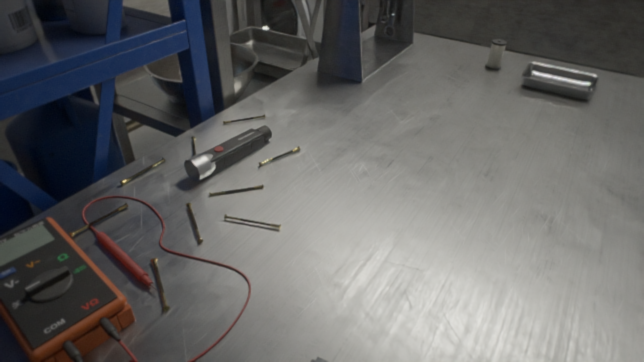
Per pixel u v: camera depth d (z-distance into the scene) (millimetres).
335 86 889
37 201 572
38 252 451
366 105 824
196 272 484
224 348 410
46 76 530
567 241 538
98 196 587
